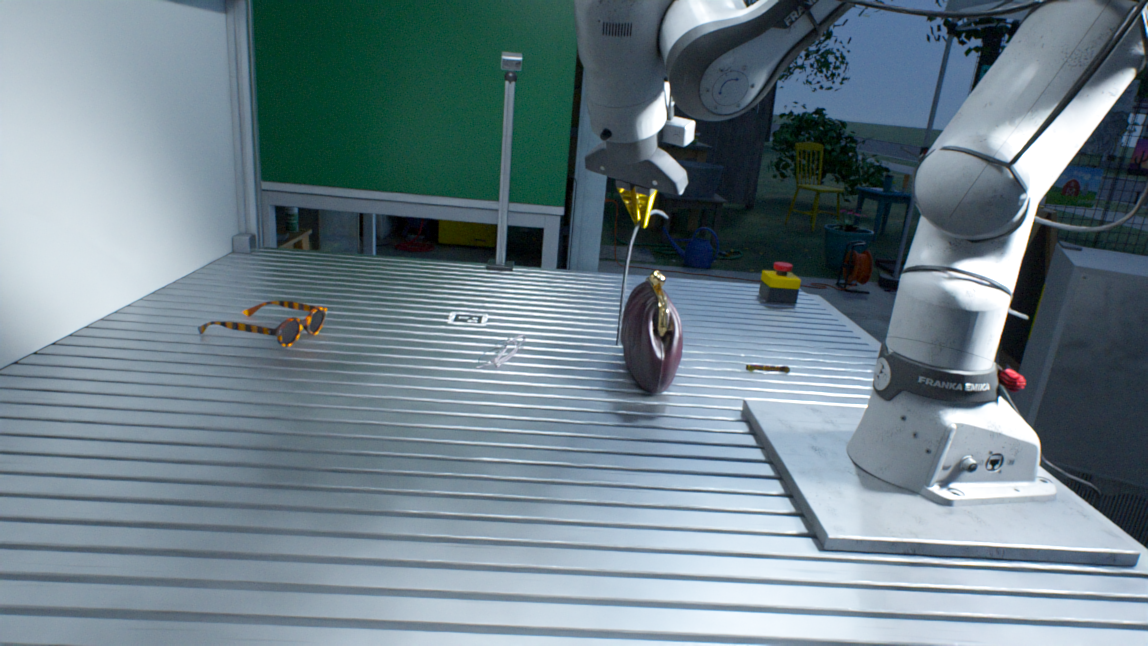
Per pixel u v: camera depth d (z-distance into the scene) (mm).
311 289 1355
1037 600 650
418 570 612
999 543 702
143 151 1195
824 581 649
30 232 945
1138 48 634
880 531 703
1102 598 668
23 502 653
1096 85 646
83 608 538
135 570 581
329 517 673
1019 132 646
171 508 664
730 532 716
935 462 769
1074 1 640
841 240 5724
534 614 573
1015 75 668
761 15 640
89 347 1001
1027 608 637
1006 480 800
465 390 977
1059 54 647
